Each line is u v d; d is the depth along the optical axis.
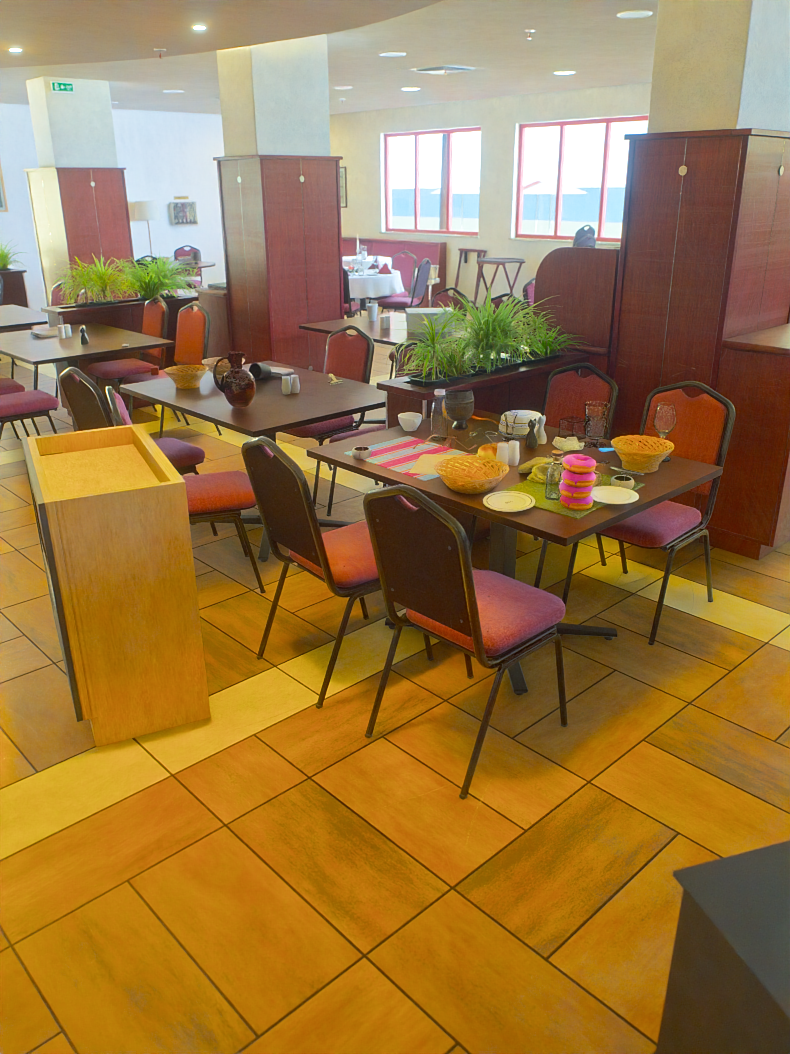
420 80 9.061
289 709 2.938
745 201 3.742
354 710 2.929
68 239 8.896
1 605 3.687
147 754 2.708
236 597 3.744
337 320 6.412
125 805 2.484
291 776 2.603
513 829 2.380
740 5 3.505
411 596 2.509
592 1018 1.833
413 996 1.888
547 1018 1.834
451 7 5.362
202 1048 1.775
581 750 2.711
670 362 4.159
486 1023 1.824
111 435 3.147
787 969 1.228
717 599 3.688
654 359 4.219
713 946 1.333
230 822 2.418
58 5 4.205
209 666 3.205
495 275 11.281
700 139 3.759
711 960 1.342
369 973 1.945
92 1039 1.794
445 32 6.237
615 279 4.270
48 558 2.464
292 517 2.823
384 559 2.518
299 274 6.629
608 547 4.227
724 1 3.547
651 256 4.083
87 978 1.935
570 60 7.672
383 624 3.503
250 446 2.822
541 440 3.299
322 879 2.213
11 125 11.043
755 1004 1.243
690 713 2.894
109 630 2.624
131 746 2.748
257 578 3.742
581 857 2.277
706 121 3.737
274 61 6.056
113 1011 1.856
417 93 10.326
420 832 2.372
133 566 2.588
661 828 2.377
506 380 4.026
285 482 2.737
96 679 2.660
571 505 2.610
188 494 3.609
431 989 1.904
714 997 1.345
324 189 6.572
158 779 2.593
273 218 6.331
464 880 2.206
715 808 2.451
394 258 10.700
